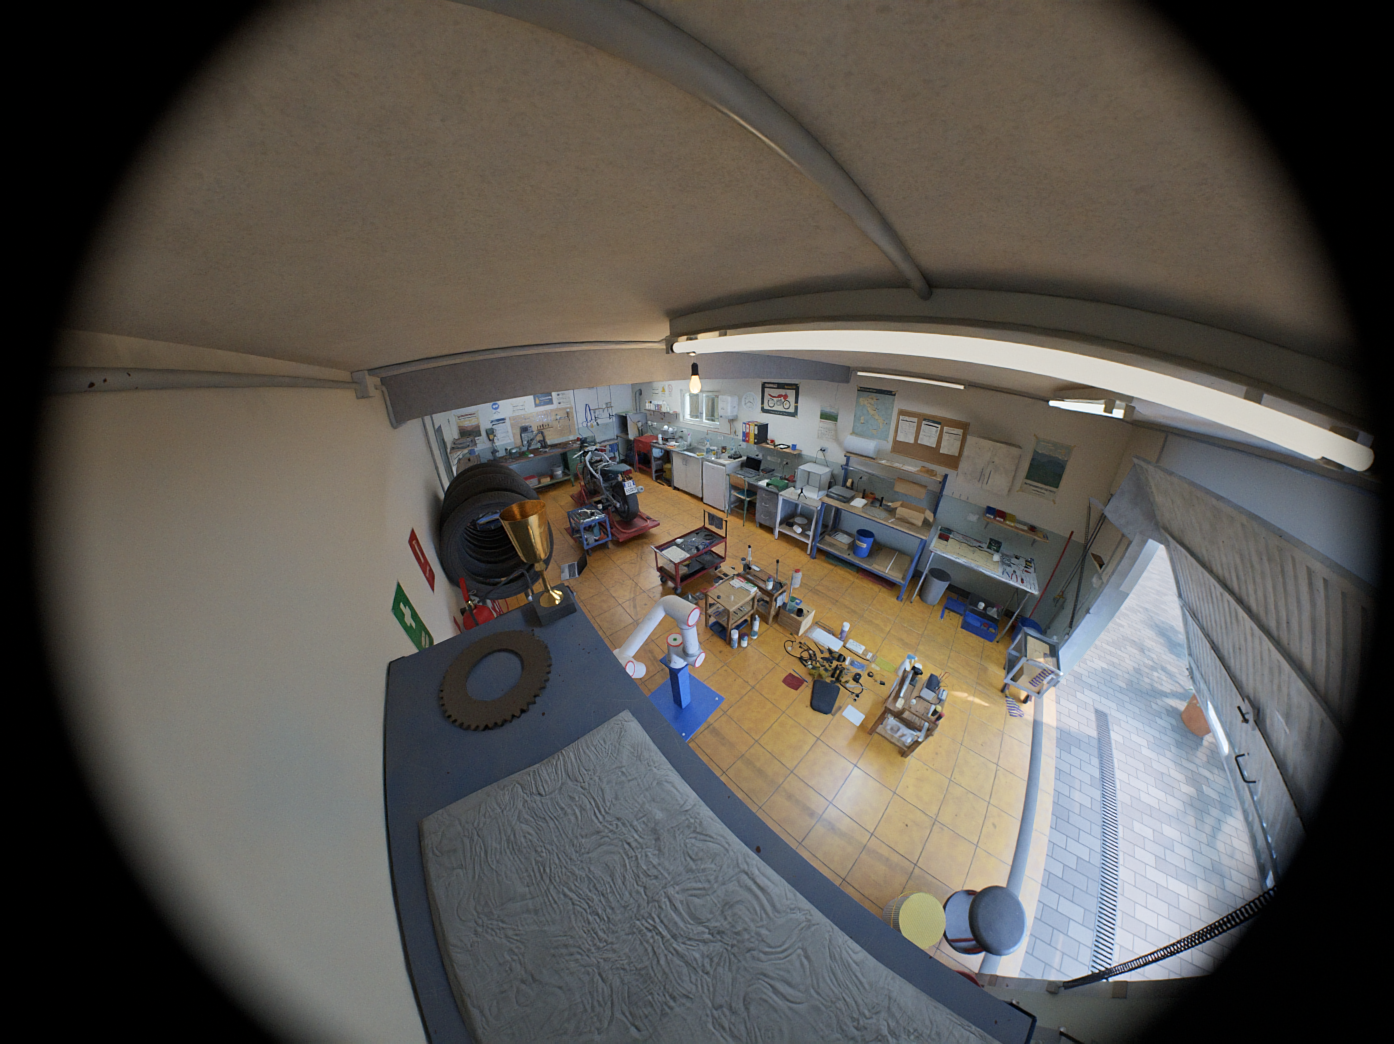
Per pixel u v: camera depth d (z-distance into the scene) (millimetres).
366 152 54
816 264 307
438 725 333
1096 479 1686
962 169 93
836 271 322
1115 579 1268
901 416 3091
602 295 447
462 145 78
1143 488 1027
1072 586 1864
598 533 4179
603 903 178
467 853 190
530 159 106
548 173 123
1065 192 71
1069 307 190
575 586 3486
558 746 344
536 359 1230
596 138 101
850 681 2283
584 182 141
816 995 98
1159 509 923
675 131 102
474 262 223
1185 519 662
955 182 106
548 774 298
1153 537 1006
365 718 273
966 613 2695
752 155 123
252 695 111
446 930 115
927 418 2871
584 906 172
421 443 1440
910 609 2987
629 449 7584
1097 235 86
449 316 380
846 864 1093
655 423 7018
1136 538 1116
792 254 284
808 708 2100
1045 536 2120
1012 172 78
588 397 6702
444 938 107
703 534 3709
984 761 1428
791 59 54
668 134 104
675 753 349
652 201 177
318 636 248
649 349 1610
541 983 98
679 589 3365
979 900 584
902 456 3243
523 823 237
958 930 584
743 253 291
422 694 373
